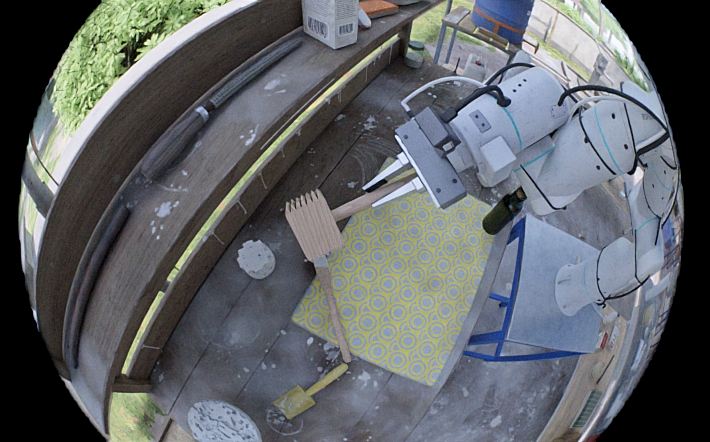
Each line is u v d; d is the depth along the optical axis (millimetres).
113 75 1453
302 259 667
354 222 706
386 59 961
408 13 541
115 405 916
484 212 728
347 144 818
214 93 386
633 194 324
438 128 271
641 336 525
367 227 701
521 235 702
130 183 311
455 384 1247
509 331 564
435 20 2988
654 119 91
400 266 660
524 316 579
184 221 289
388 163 786
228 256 663
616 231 1666
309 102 681
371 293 632
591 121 228
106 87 1494
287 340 584
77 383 140
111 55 1199
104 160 246
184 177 315
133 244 272
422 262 665
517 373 1243
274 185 749
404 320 605
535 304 591
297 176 767
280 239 693
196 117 325
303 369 556
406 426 494
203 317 592
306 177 766
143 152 315
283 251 674
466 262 666
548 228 686
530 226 687
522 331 562
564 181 317
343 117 867
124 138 267
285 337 586
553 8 2518
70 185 192
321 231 390
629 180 1991
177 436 619
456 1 3644
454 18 1368
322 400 524
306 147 802
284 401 514
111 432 645
